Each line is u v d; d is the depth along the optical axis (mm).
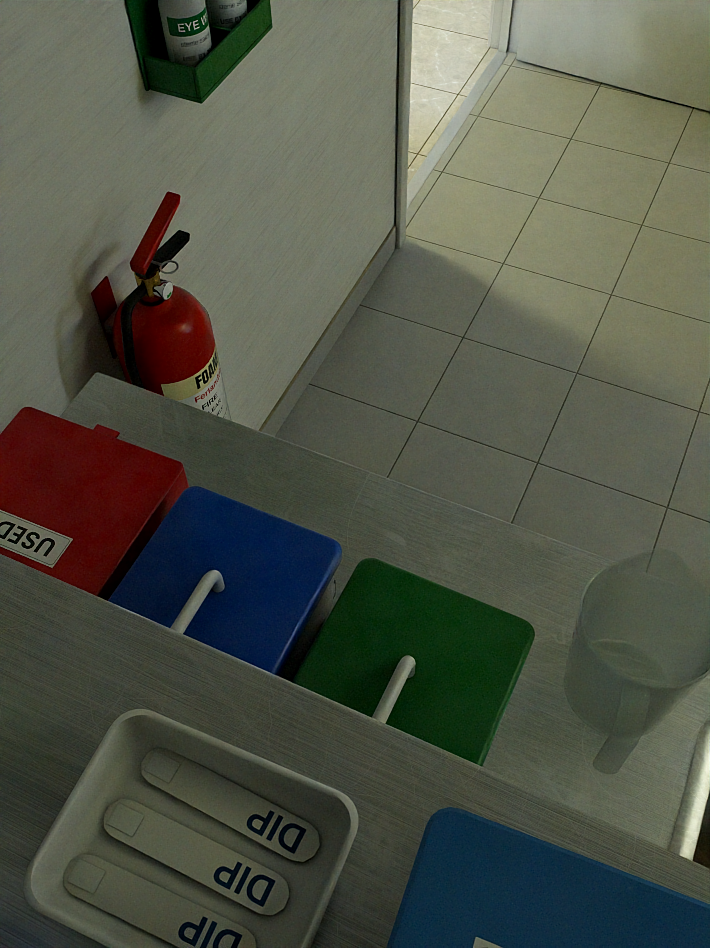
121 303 1361
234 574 864
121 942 308
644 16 2786
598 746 864
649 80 2920
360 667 808
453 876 267
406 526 1006
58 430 986
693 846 811
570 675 904
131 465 957
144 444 1079
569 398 2265
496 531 1000
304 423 2240
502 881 266
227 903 327
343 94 1936
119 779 352
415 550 989
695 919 259
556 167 2776
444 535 999
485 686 795
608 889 264
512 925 260
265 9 1362
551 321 2415
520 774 851
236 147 1602
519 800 348
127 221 1380
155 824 341
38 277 1237
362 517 1014
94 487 942
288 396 2213
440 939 258
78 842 338
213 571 832
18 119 1107
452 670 804
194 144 1477
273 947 319
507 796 349
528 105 2957
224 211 1639
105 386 1132
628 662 911
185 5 1222
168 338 1322
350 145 2062
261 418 2125
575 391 2277
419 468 2156
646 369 2312
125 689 377
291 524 894
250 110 1604
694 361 2324
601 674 904
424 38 3192
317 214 2023
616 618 938
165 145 1404
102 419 1102
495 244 2589
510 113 2935
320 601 891
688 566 1991
